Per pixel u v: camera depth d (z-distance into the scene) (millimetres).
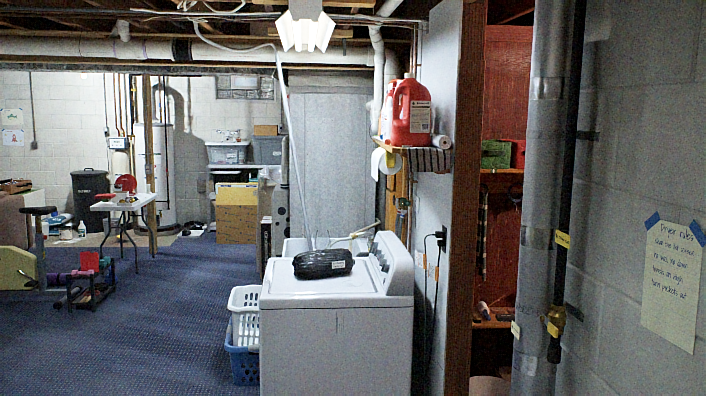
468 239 2350
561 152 1204
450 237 2354
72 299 5032
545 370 1282
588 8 1210
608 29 1130
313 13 2210
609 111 1127
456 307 2393
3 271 4896
